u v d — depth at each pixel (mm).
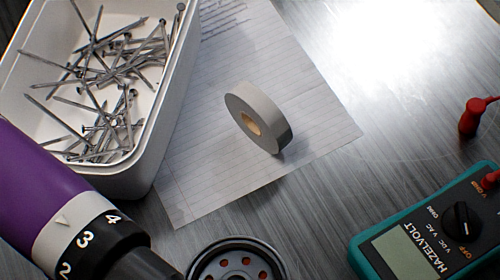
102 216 366
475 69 660
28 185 370
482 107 590
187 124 661
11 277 598
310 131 643
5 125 402
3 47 735
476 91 648
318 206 603
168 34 706
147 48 694
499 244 535
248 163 632
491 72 657
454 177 604
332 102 657
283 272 461
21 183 371
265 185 619
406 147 624
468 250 534
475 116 596
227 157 637
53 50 682
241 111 604
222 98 672
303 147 635
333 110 652
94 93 688
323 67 679
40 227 359
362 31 698
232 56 697
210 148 644
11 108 625
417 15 701
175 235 603
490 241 536
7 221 365
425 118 638
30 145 392
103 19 737
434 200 558
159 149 620
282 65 685
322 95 662
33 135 664
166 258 592
